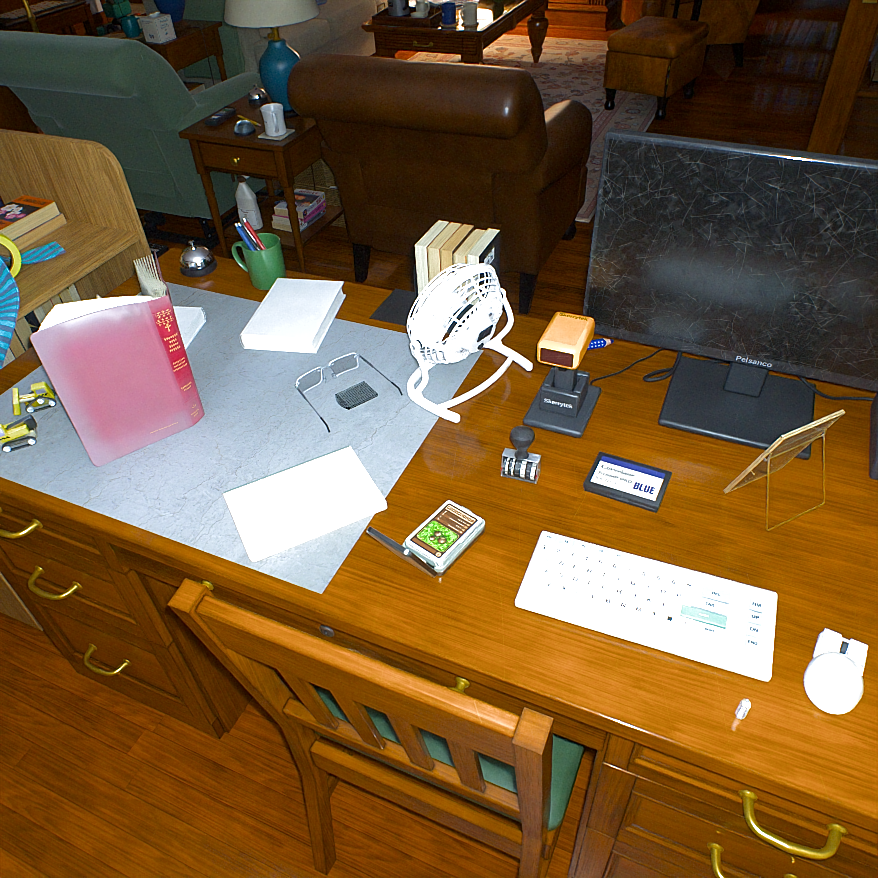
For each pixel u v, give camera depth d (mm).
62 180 1689
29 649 1805
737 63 4928
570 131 2589
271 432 1207
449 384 1279
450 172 2486
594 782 1028
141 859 1435
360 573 984
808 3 6140
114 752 1599
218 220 3018
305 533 1027
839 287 973
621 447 1141
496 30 4277
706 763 792
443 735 750
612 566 948
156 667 1478
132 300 1082
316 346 1376
